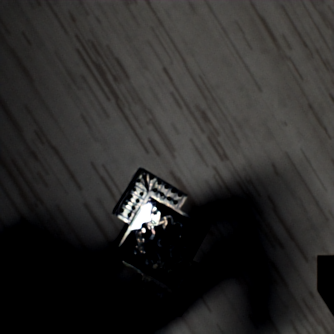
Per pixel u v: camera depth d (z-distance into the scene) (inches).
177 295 5.32
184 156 5.73
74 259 5.27
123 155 5.53
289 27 6.30
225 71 5.99
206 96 5.88
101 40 5.60
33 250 5.17
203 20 5.97
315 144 6.23
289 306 5.91
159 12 5.82
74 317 5.21
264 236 5.91
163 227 5.28
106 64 5.58
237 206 5.85
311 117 6.25
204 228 5.44
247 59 6.08
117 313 5.34
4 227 5.11
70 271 5.25
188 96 5.82
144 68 5.70
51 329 5.14
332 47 6.44
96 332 5.26
